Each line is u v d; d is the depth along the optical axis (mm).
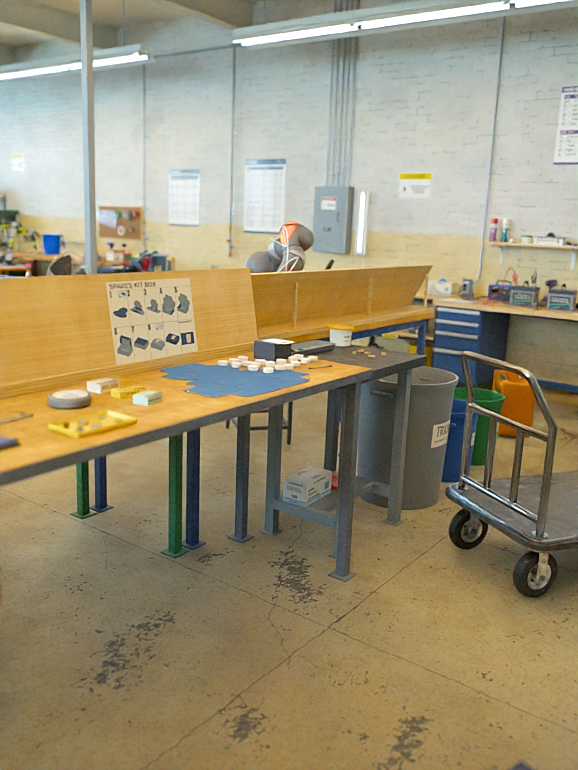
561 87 5952
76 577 2949
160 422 1999
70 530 3383
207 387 2423
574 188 6012
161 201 8850
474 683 2367
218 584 2940
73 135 9625
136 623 2634
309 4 7222
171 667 2385
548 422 2732
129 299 2612
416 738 2101
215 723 2129
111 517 3547
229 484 4055
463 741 2096
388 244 7109
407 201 6920
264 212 7942
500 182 6367
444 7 5048
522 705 2267
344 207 7197
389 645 2561
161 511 3644
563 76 5930
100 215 9512
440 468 3839
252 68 7749
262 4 7550
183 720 2136
